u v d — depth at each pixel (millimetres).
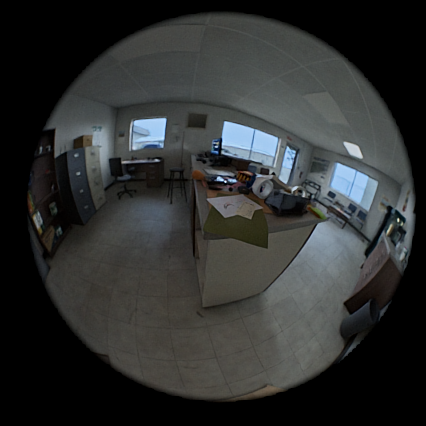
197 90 1715
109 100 1043
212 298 635
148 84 1110
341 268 1053
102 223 1253
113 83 552
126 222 1461
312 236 1862
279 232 418
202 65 827
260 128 3346
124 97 1261
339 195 3201
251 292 791
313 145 3891
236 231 331
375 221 1451
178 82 1295
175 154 3156
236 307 769
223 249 371
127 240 1175
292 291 893
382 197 1129
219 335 520
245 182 758
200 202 457
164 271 980
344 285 753
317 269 1132
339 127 1274
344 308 441
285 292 893
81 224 990
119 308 457
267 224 381
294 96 1193
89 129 994
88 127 931
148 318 510
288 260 632
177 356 283
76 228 880
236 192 614
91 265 631
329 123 1418
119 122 2000
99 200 1528
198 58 645
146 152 2837
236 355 350
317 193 4374
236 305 787
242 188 609
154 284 820
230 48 437
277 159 4116
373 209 1574
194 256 1119
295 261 1296
